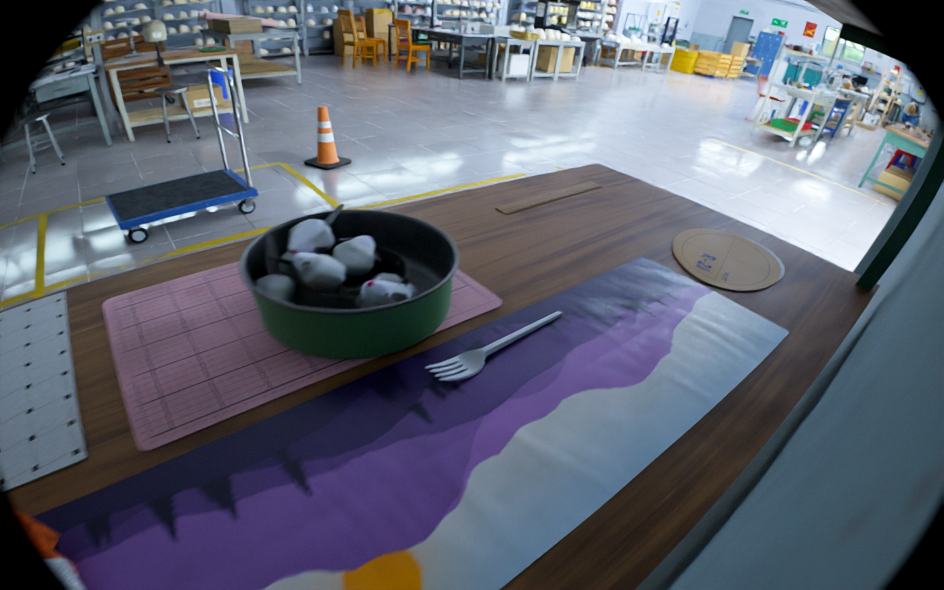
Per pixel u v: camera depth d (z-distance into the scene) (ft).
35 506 1.021
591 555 1.119
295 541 1.078
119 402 1.366
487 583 1.041
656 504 1.253
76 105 15.537
